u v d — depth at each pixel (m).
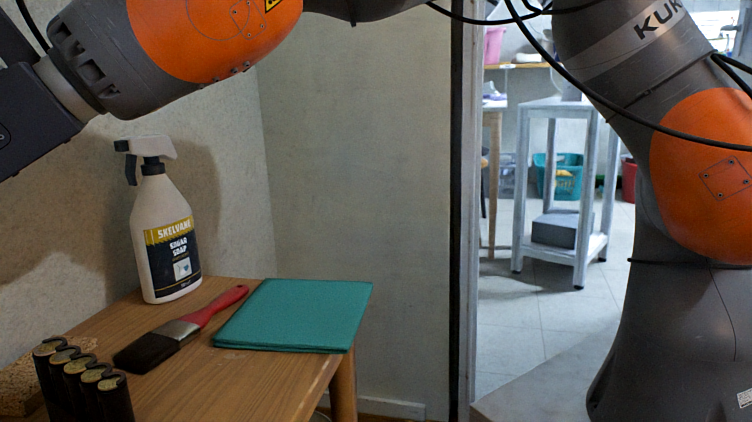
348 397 0.755
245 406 0.500
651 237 0.665
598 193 3.429
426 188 1.160
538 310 1.911
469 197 1.130
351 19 0.491
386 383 1.352
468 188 1.124
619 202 3.265
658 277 0.648
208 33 0.389
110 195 0.754
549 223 2.143
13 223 0.605
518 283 2.148
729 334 0.585
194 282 0.768
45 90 0.368
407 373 1.325
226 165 1.069
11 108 0.361
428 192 1.162
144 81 0.391
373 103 1.133
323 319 0.642
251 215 1.184
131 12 0.370
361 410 1.384
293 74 1.161
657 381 0.628
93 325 0.675
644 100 0.535
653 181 0.560
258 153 1.207
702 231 0.534
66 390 0.435
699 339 0.593
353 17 0.488
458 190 1.240
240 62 0.426
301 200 1.253
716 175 0.501
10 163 0.369
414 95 1.104
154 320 0.682
